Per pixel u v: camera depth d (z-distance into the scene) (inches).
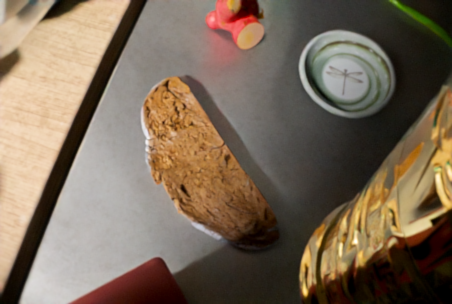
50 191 17.50
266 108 17.49
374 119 17.57
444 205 2.24
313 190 16.41
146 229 15.61
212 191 15.55
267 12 19.15
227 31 18.69
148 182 16.22
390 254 2.98
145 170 16.37
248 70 18.06
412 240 2.64
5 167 16.93
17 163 17.02
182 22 18.75
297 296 15.02
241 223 15.19
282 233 15.79
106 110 17.14
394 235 2.88
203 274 15.15
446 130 2.24
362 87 17.67
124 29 20.51
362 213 3.60
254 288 15.06
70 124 17.78
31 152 17.21
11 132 17.47
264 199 15.55
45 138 17.45
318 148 17.01
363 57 18.09
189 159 16.02
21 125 17.60
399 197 2.83
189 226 15.73
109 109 17.17
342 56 18.13
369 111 16.64
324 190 16.43
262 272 15.27
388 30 19.20
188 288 14.96
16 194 16.57
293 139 17.09
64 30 19.30
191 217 15.18
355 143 17.16
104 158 16.46
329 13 19.32
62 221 15.54
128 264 15.14
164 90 16.97
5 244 15.86
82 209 15.73
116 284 10.15
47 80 18.37
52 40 19.09
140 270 10.30
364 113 16.60
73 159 21.77
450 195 2.18
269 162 16.71
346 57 18.13
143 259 15.23
